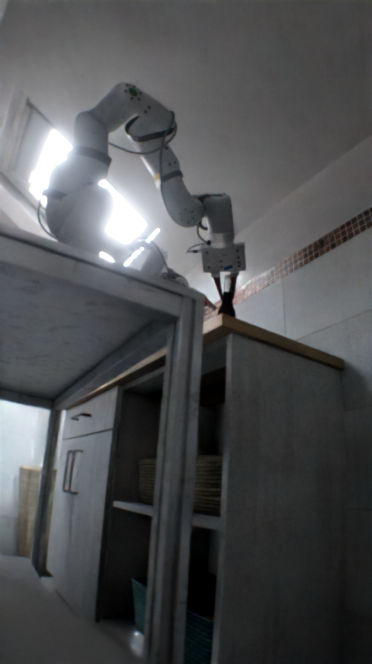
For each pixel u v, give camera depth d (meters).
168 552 0.410
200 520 0.667
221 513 0.618
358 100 0.995
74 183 0.787
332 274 1.056
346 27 0.857
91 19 1.187
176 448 0.466
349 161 1.111
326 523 0.737
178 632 0.375
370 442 0.799
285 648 0.571
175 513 0.434
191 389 0.509
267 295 1.297
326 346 1.005
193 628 0.639
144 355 0.703
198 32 1.072
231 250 1.055
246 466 0.666
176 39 1.123
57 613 0.183
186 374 0.521
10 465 1.926
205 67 1.156
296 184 1.309
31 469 1.654
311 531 0.705
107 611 0.890
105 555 0.964
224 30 1.031
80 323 0.677
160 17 1.084
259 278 1.365
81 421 1.429
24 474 1.721
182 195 0.931
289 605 0.612
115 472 1.062
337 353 0.964
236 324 0.748
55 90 1.511
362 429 0.829
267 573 0.611
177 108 1.322
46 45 1.353
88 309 0.621
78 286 0.475
